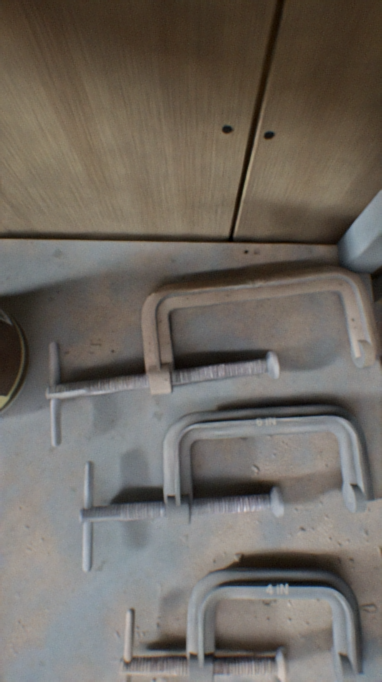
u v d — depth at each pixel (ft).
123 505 1.259
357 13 0.776
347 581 1.266
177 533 1.295
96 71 0.913
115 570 1.264
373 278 2.211
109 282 1.528
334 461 1.364
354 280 1.427
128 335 1.472
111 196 1.426
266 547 1.289
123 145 1.159
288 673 1.122
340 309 1.514
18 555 1.271
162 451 1.364
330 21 0.793
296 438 1.383
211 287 1.411
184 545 1.286
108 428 1.381
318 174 1.285
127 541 1.287
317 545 1.293
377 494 1.338
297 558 1.282
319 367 1.452
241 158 1.211
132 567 1.267
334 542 1.296
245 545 1.289
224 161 1.226
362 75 0.915
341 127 1.078
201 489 1.333
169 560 1.274
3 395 1.294
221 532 1.298
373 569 1.277
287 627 1.229
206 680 1.112
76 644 1.208
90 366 1.439
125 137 1.126
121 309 1.499
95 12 0.781
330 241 1.762
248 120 1.057
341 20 0.790
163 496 1.325
